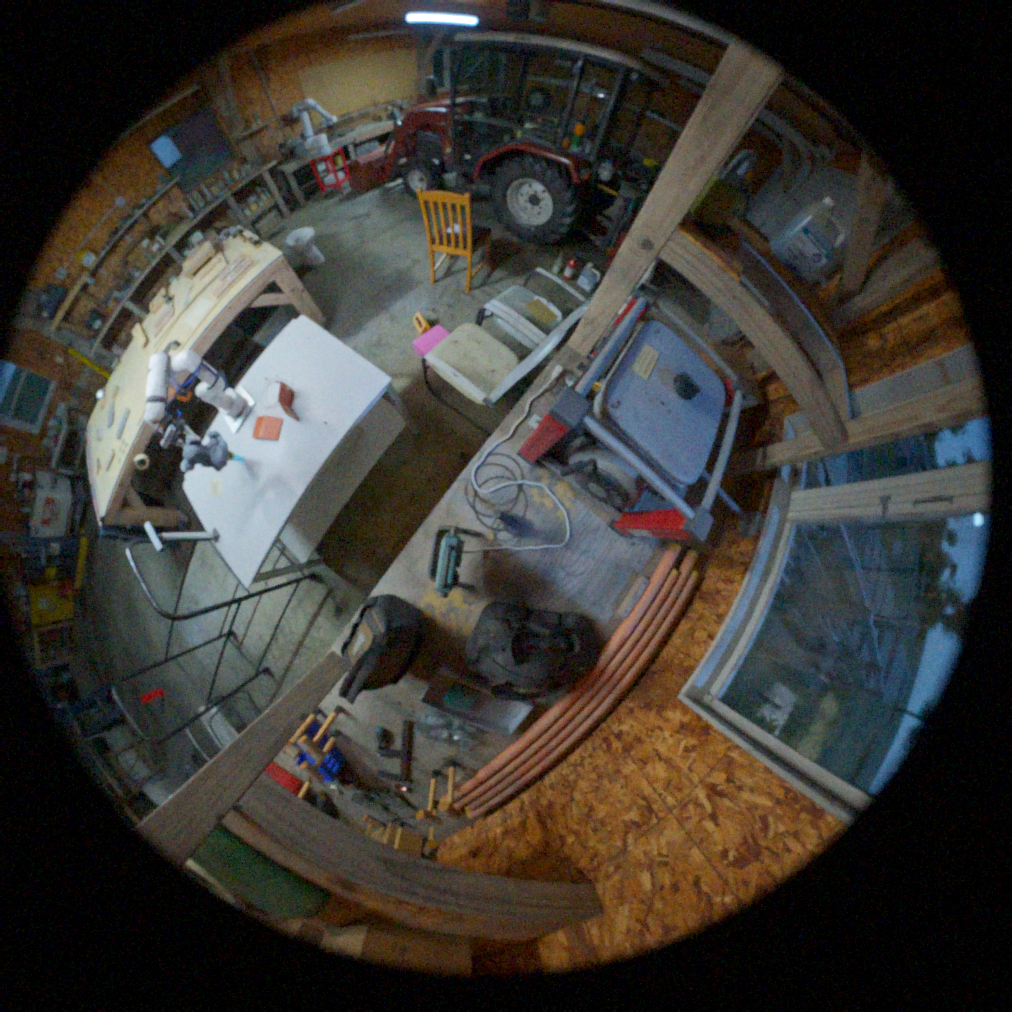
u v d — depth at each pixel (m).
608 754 0.586
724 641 0.587
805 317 0.401
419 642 0.727
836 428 0.341
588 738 0.718
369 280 2.096
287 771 0.574
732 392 0.588
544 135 1.102
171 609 1.424
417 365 1.974
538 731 0.690
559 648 0.693
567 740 0.690
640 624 0.779
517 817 0.542
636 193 2.869
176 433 0.589
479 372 1.553
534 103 2.810
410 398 1.930
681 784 0.312
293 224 2.260
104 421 0.766
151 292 1.416
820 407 0.358
